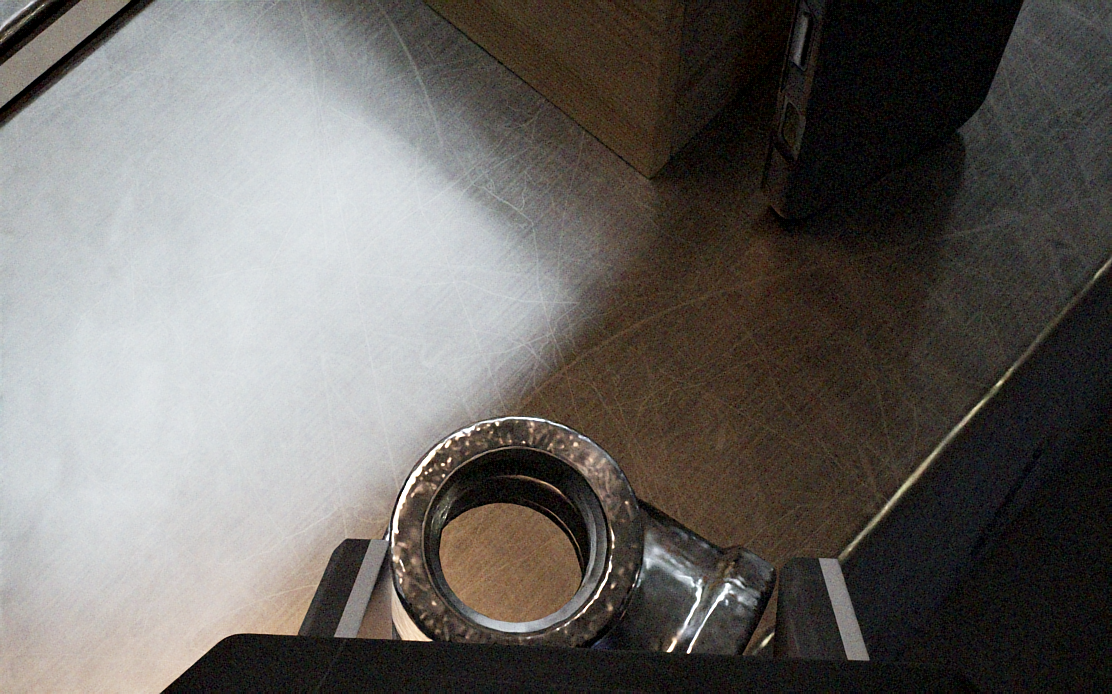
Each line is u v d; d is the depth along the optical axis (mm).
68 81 578
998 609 1284
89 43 591
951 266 546
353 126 570
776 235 552
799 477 519
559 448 272
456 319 541
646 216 555
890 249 549
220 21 587
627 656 227
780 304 542
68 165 565
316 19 586
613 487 271
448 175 562
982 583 1292
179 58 581
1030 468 933
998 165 560
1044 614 1282
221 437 527
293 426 528
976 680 1263
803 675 223
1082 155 561
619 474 271
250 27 586
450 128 569
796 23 464
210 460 524
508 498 335
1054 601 1285
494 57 579
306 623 261
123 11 596
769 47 565
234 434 527
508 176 561
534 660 225
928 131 549
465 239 553
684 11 491
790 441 524
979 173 559
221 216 557
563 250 550
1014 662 1268
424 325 541
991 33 514
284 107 573
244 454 525
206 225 556
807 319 540
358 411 530
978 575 1294
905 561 736
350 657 225
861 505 515
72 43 589
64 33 590
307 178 562
